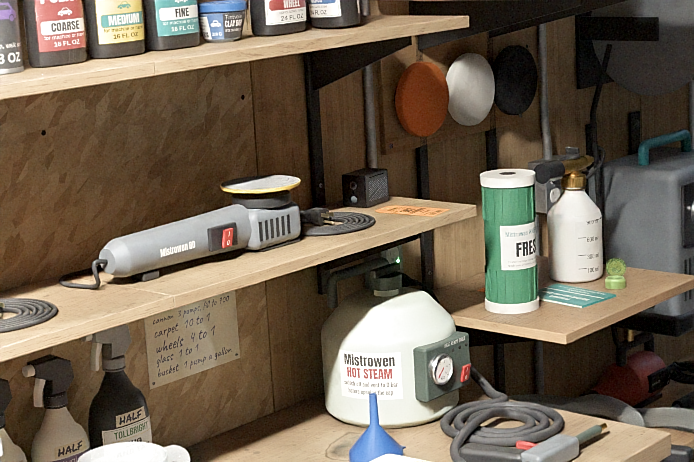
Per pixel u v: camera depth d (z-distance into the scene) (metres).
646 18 3.072
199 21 2.235
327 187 2.657
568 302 2.725
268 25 2.287
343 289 2.716
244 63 2.476
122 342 2.203
